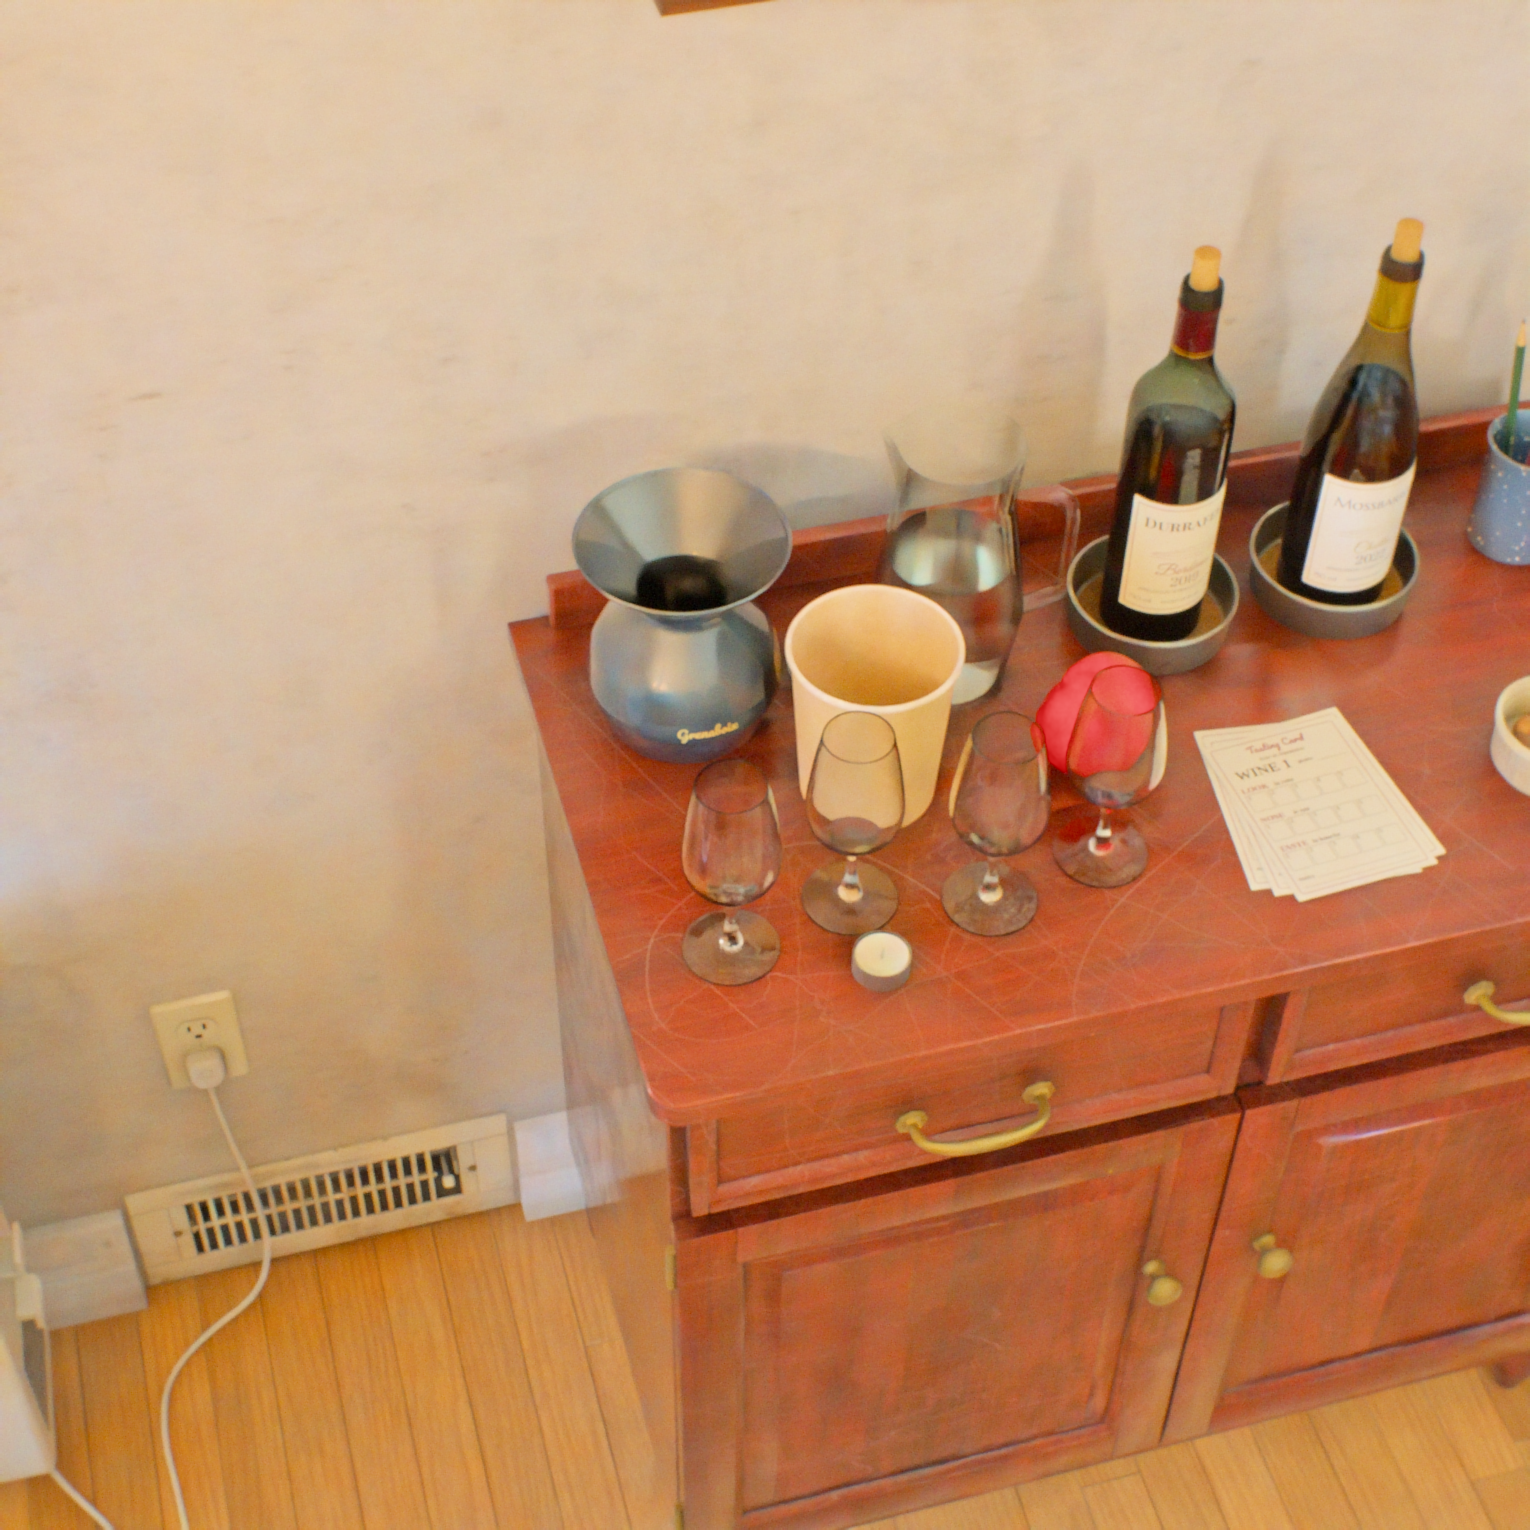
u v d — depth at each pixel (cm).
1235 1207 188.9
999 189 175.9
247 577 182.3
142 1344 236.6
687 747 174.8
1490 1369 236.3
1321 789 176.5
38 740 188.0
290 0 151.5
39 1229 229.5
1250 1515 226.0
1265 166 180.9
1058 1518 225.6
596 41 159.1
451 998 222.5
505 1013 226.1
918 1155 172.0
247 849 202.2
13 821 193.1
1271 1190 188.5
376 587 186.3
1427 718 181.7
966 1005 163.6
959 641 167.4
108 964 207.4
